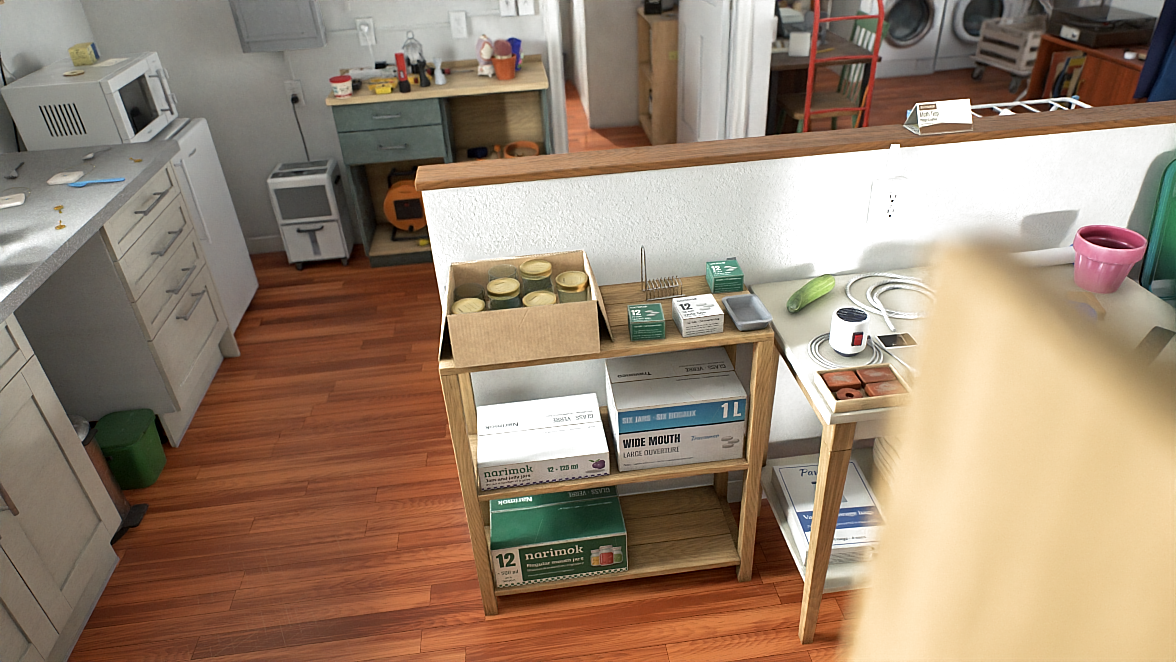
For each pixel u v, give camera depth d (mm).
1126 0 4565
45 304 2329
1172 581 120
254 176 3772
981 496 170
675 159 1720
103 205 2169
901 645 219
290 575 2157
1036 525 152
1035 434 149
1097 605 137
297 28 3349
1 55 2736
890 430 1541
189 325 2731
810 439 2223
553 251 1807
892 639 224
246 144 3686
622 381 1818
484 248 1781
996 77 6088
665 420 1759
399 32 3505
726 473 2190
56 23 3095
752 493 1888
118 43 3391
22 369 1809
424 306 3418
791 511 1929
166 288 2587
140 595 2123
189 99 3549
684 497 2216
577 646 1920
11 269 1840
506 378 1982
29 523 1789
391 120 3329
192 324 2756
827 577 1819
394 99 3260
